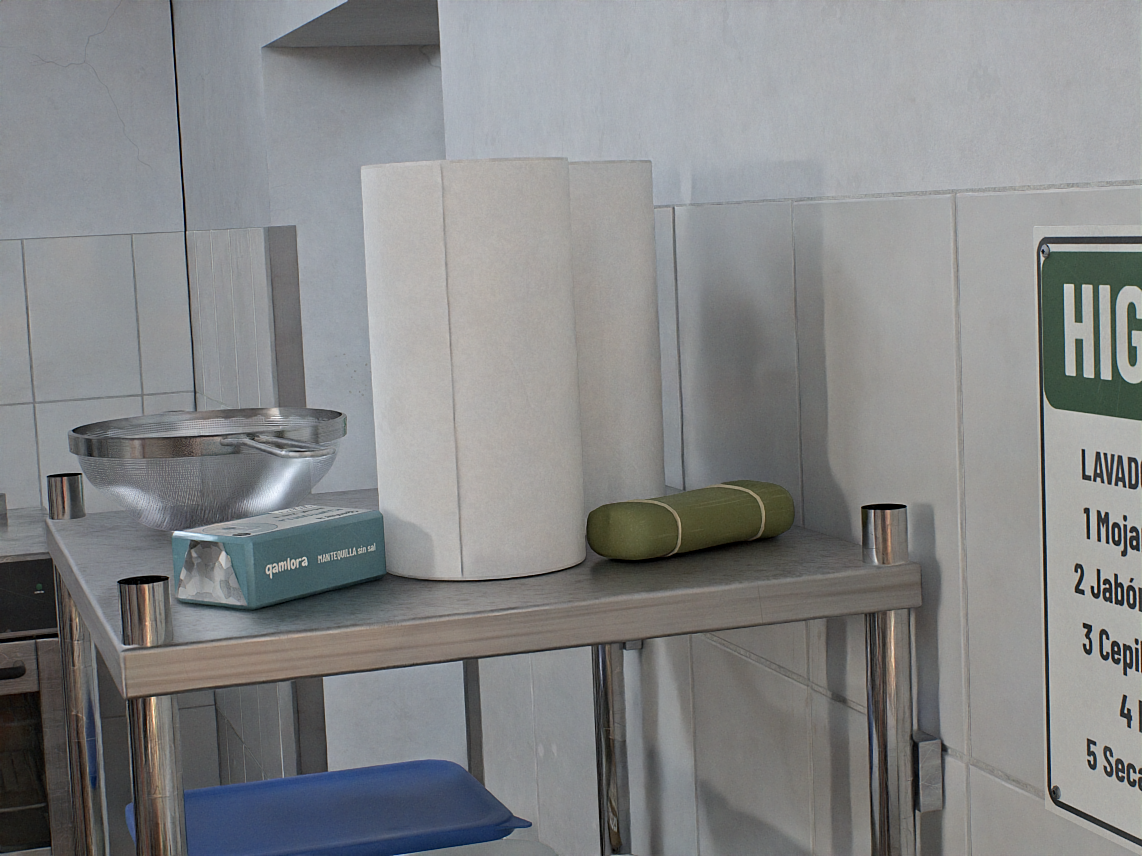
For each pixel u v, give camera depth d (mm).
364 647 989
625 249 1223
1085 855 976
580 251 1209
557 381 1101
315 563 1065
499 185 1071
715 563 1111
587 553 1163
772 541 1176
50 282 3732
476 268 1072
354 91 2978
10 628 3155
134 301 3784
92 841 1425
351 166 2986
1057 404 961
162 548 1253
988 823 1063
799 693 1283
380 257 1095
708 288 1375
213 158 3430
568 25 1621
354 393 3017
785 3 1232
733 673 1386
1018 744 1029
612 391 1224
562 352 1104
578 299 1212
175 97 3780
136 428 1402
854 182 1163
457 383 1078
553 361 1098
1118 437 914
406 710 3086
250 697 3477
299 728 3032
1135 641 914
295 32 2724
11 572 3148
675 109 1417
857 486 1181
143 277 3786
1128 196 900
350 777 1437
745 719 1372
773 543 1169
